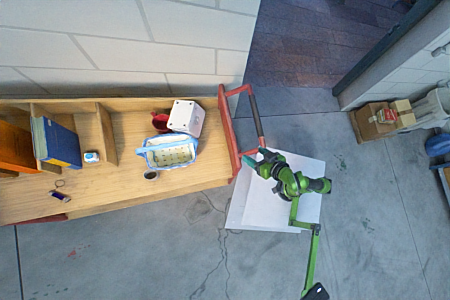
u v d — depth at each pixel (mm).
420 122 2488
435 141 2936
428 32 1413
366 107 2210
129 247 1280
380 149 2600
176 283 1353
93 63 848
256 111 911
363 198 2291
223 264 1505
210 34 860
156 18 731
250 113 1856
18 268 1060
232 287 1502
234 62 1070
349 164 2297
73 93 980
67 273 1136
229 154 1129
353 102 2215
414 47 1515
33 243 1101
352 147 2374
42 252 1109
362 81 2026
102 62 853
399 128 2310
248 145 1784
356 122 2376
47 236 1129
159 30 780
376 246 2235
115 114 939
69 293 1124
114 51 817
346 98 2279
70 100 793
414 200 2711
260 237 1670
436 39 1387
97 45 773
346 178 2234
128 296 1232
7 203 737
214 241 1508
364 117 2267
